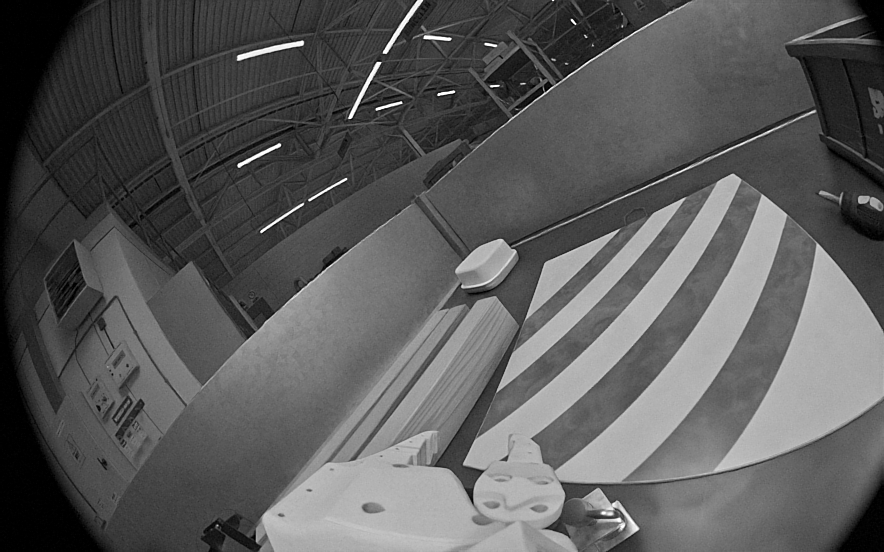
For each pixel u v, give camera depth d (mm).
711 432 108
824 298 78
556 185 610
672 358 184
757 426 81
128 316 703
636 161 471
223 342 1187
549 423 224
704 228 267
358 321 631
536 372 301
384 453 80
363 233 8758
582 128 493
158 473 159
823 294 80
